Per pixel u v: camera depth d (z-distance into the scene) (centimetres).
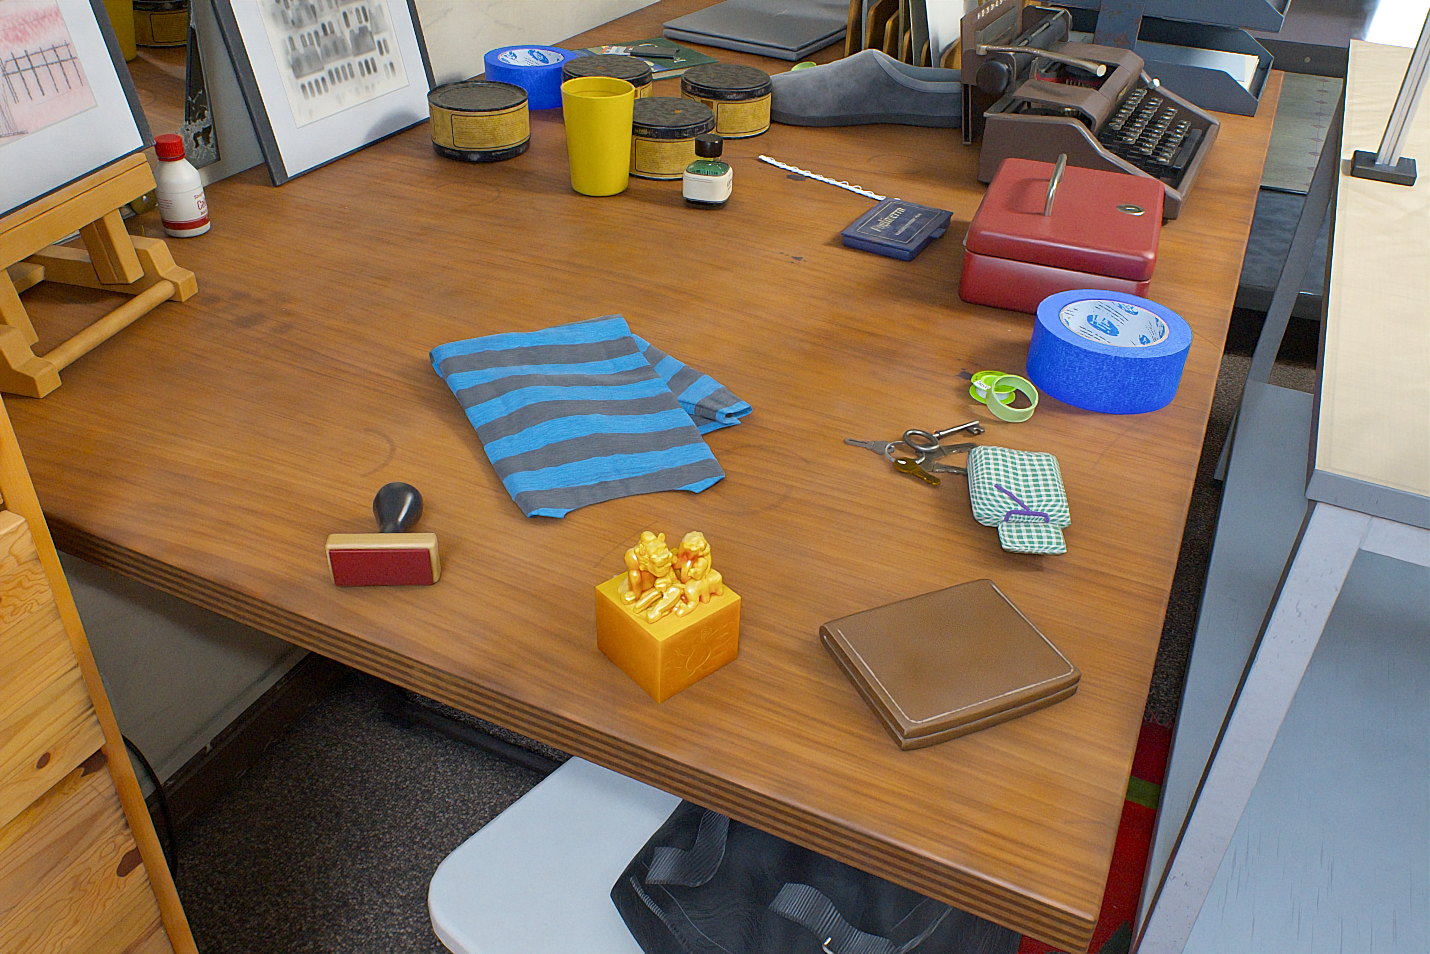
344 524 72.6
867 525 74.5
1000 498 73.4
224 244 106.9
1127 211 102.1
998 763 58.3
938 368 92.2
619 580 62.2
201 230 108.1
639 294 101.4
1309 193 181.6
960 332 97.6
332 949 129.7
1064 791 56.9
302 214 113.4
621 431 80.6
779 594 68.5
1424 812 122.3
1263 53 170.8
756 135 137.9
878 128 142.5
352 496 75.1
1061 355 87.2
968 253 99.8
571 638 64.7
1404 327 92.0
